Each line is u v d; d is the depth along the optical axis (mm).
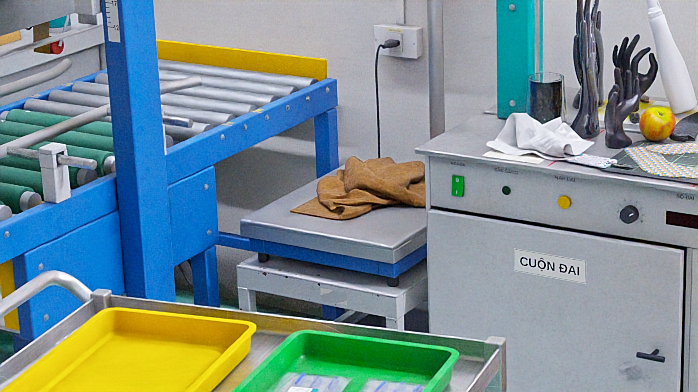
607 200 3334
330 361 2310
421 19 4170
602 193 3335
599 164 3335
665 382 3366
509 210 3460
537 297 3465
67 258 3484
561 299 3436
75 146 3790
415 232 3677
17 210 3507
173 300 3717
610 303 3378
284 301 4668
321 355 2318
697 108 3707
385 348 2279
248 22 4452
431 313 3618
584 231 3683
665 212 3275
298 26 4371
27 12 3679
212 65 4483
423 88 4226
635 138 3517
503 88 3661
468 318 3571
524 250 3448
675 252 3269
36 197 3516
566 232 3390
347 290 3685
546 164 3374
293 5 4360
